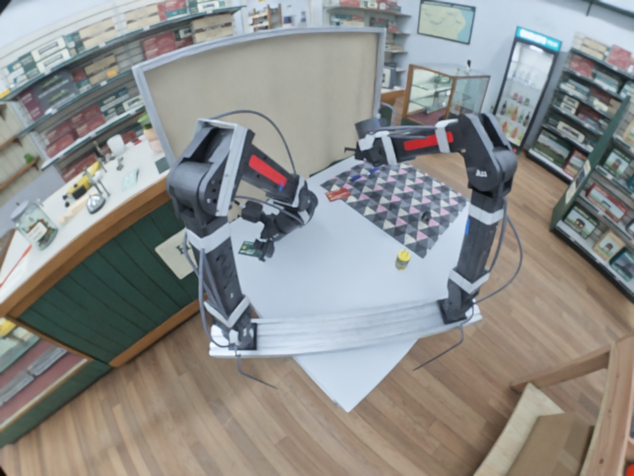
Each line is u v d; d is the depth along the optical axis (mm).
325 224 772
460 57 2773
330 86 730
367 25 2861
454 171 2256
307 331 521
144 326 995
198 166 258
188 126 509
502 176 284
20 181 1082
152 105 384
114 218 605
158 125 423
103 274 700
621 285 1162
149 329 1032
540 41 1459
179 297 1090
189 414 929
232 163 266
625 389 268
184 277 1050
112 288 760
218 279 339
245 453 829
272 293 618
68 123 1210
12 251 482
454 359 1115
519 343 1112
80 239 531
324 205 829
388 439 878
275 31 457
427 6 2507
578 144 1884
